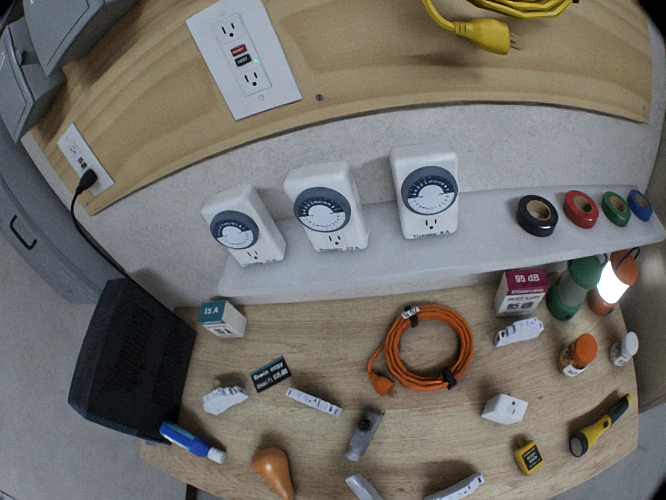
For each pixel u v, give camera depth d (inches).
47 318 24.32
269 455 15.48
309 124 12.36
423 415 16.58
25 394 15.88
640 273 11.39
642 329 10.42
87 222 19.25
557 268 18.66
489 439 13.62
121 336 17.43
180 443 16.79
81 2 2.80
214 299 27.63
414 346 20.11
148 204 17.23
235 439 18.89
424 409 16.83
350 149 13.32
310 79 9.87
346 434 17.32
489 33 5.08
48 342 23.54
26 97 5.16
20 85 4.31
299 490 15.09
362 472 15.09
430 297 22.20
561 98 7.75
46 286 25.02
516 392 14.90
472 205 13.63
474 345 18.44
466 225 12.97
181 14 6.84
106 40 6.74
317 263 14.37
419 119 11.47
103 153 12.61
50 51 3.92
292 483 15.58
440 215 11.92
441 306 20.21
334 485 14.88
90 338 16.16
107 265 22.73
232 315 24.14
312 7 7.18
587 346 11.70
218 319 22.56
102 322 16.78
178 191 16.21
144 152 12.86
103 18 4.64
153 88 9.74
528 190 12.99
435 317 20.23
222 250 20.83
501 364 16.69
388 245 13.72
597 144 9.18
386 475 14.48
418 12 6.83
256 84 9.89
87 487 18.43
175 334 23.66
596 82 5.95
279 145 13.42
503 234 11.91
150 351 20.17
